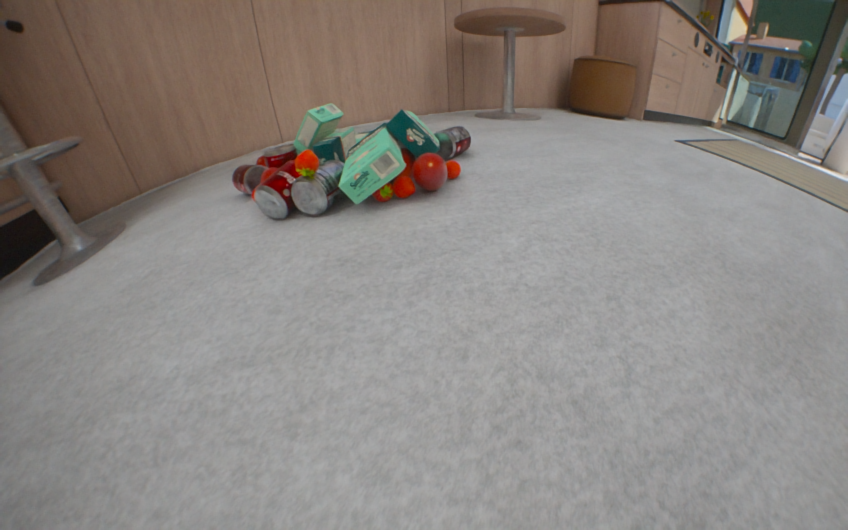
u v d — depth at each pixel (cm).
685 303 22.3
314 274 27.9
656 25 113.7
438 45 115.2
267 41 79.3
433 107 134.7
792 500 8.2
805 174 91.9
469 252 29.9
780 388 13.9
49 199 31.1
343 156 50.0
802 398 12.7
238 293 25.8
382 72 111.6
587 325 21.2
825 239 32.9
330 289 25.9
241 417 15.3
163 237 40.3
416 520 11.3
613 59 122.1
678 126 172.0
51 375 14.8
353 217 38.1
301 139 47.1
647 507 10.6
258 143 101.3
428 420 15.9
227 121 88.7
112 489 9.3
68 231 36.5
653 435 13.7
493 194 42.4
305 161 33.5
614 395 16.2
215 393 16.5
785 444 10.7
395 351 20.1
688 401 15.0
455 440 14.8
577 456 13.5
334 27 89.1
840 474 7.9
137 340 19.9
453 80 130.4
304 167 33.8
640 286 24.6
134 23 47.5
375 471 13.4
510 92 116.2
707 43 142.7
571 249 29.9
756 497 9.1
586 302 23.3
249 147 100.0
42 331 19.6
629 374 17.3
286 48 84.9
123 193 75.0
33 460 8.5
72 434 11.1
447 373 18.5
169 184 85.0
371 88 113.8
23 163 24.4
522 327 21.5
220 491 11.2
